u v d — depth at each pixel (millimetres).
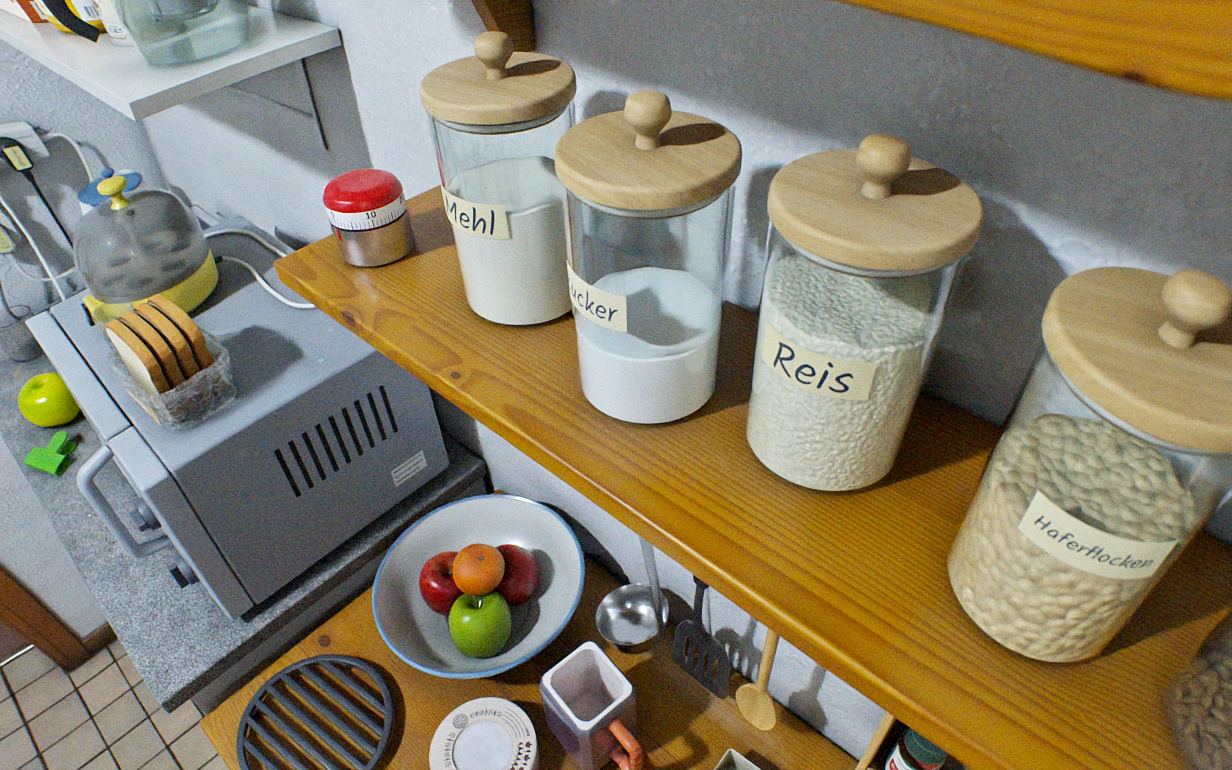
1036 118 347
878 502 411
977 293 421
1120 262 355
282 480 825
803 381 366
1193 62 140
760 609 371
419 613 897
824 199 333
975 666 338
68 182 1331
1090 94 323
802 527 399
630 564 923
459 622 830
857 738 772
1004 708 322
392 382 885
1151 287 282
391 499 975
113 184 805
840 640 350
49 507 1007
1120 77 151
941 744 326
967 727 317
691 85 479
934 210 325
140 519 752
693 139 382
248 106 982
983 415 461
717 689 810
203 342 731
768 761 790
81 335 877
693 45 462
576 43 527
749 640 818
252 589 859
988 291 415
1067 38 153
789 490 418
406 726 824
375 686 859
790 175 351
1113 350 253
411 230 606
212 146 1165
